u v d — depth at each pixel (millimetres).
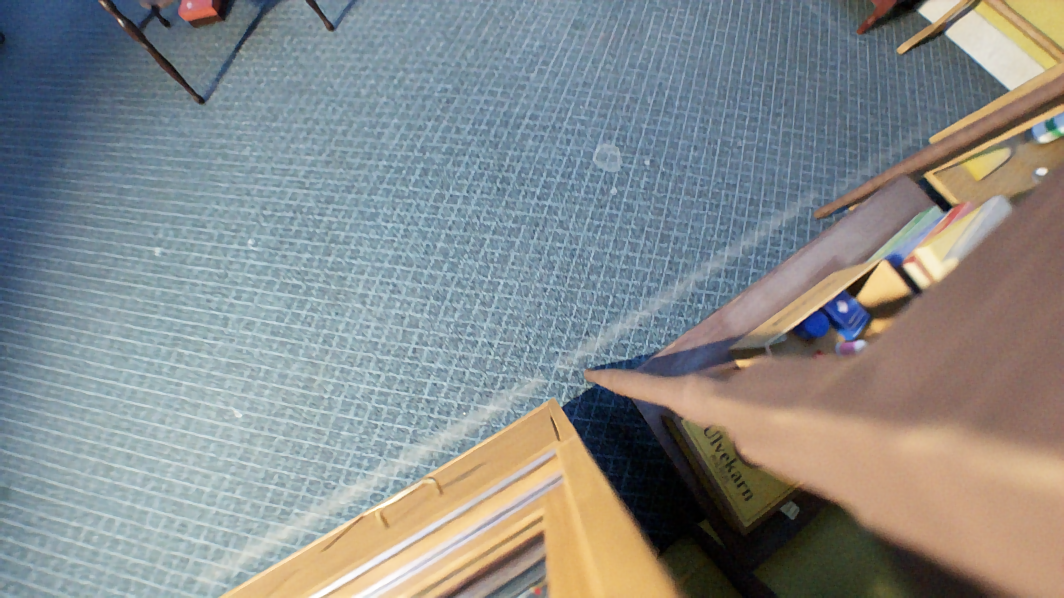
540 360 806
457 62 1056
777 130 992
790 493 453
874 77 1065
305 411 768
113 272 861
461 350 811
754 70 1060
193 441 744
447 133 978
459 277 859
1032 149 733
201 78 1054
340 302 841
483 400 780
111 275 858
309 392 780
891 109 1027
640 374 391
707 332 568
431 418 768
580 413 773
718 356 557
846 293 563
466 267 867
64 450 731
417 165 948
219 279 856
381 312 834
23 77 1076
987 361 80
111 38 1122
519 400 781
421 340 817
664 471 737
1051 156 729
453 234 891
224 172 948
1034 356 71
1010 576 67
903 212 634
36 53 1110
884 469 88
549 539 233
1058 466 51
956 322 101
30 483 707
